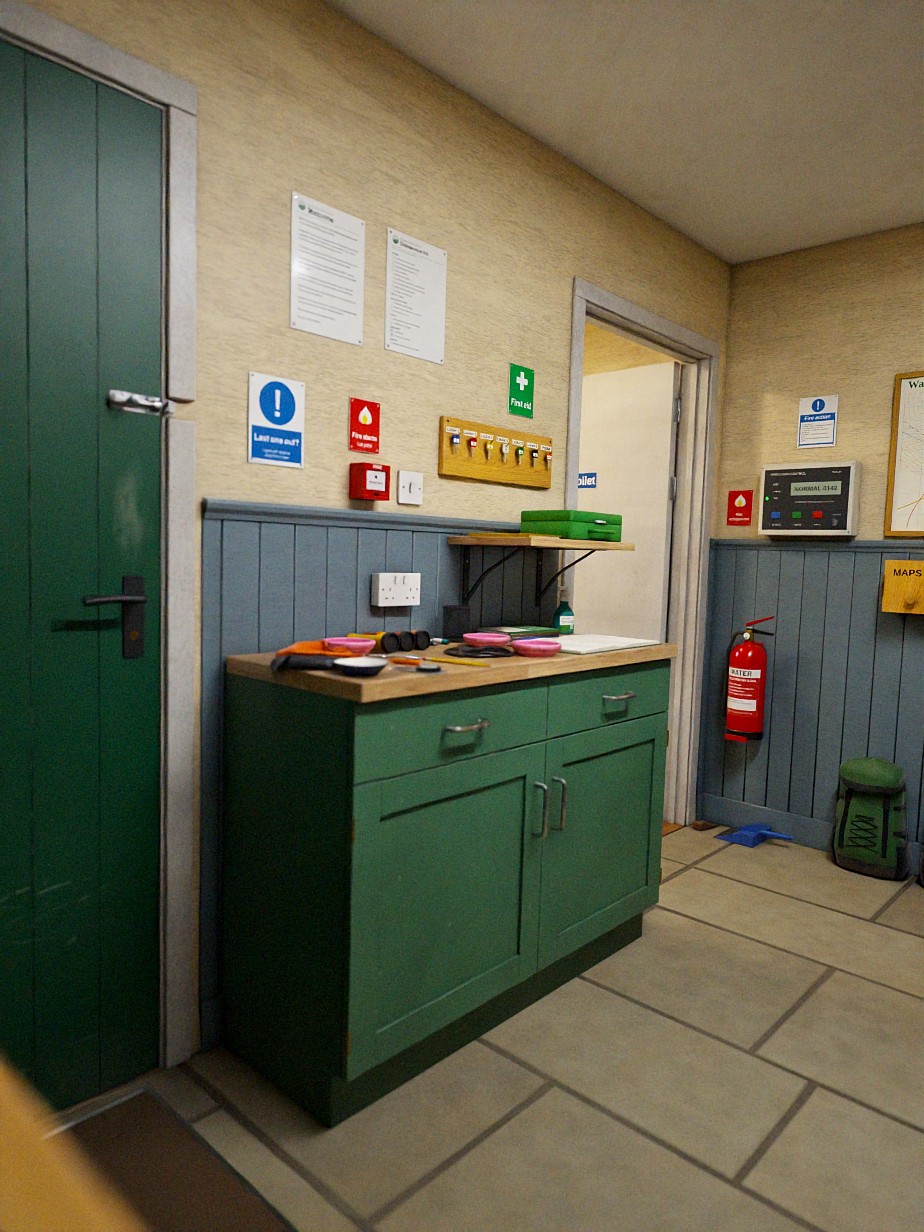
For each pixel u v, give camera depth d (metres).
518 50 2.040
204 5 1.672
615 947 2.367
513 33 1.974
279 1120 1.633
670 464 3.473
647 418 3.534
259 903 1.745
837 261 3.172
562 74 2.135
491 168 2.333
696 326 3.278
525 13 1.900
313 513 1.940
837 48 1.992
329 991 1.588
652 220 2.979
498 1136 1.609
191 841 1.777
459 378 2.302
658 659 2.285
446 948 1.757
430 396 2.224
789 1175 1.531
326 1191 1.459
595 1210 1.434
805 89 2.168
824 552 3.237
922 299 2.979
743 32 1.943
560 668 1.941
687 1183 1.502
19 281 1.458
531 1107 1.697
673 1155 1.572
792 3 1.838
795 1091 1.774
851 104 2.231
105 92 1.542
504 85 2.193
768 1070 1.844
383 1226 1.386
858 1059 1.896
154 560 1.682
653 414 3.512
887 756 3.107
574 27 1.944
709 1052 1.905
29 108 1.449
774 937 2.506
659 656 2.287
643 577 3.574
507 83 2.183
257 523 1.847
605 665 2.085
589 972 2.258
